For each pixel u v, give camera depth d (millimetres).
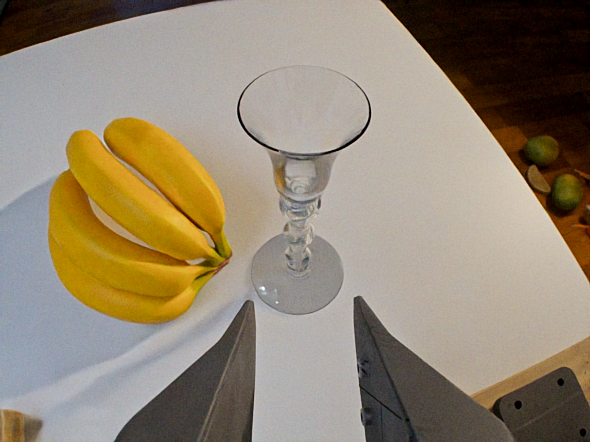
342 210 353
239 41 489
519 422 232
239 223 346
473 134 405
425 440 74
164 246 260
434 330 296
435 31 2055
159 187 274
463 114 421
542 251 332
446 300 309
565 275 319
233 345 114
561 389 242
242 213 351
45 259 326
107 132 316
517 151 1589
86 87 447
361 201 359
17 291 309
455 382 275
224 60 467
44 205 356
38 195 362
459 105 429
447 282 317
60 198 275
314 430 259
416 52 481
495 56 1954
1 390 265
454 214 352
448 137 402
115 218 258
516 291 312
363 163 382
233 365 107
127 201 252
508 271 322
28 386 268
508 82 1838
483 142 400
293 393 273
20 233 340
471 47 1987
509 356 284
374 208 355
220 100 429
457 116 419
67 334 292
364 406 125
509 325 297
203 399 91
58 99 437
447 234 341
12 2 2384
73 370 277
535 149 1478
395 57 474
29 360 279
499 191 366
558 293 310
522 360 281
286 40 490
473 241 337
